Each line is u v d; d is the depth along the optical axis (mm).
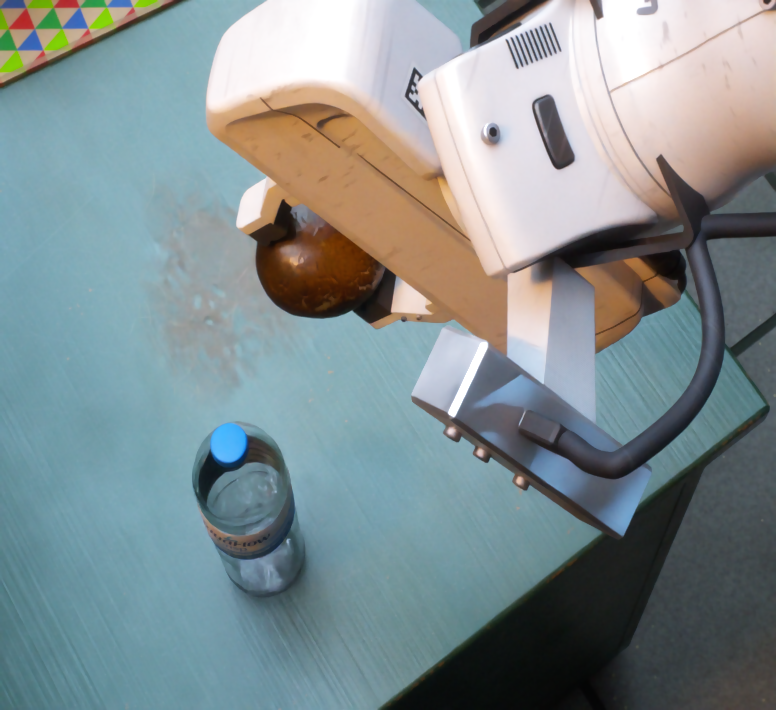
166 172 991
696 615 1471
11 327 958
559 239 500
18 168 996
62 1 1033
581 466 471
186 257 970
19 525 914
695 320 943
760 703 1441
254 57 554
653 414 923
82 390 942
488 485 912
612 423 922
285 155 576
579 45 511
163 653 885
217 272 965
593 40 507
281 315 954
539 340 512
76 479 923
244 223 634
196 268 967
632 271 625
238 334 951
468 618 885
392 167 576
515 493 910
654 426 467
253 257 968
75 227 980
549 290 520
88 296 963
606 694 1449
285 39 546
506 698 1211
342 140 568
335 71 530
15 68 1017
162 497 917
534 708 1349
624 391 929
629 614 1289
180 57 1019
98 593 898
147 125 1003
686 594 1478
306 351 945
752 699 1442
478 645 983
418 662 878
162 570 902
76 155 997
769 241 1601
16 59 1019
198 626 890
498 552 898
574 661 1291
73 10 1030
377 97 534
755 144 492
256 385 939
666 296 637
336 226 608
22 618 895
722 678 1450
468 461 917
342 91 530
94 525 912
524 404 493
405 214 594
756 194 1620
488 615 886
